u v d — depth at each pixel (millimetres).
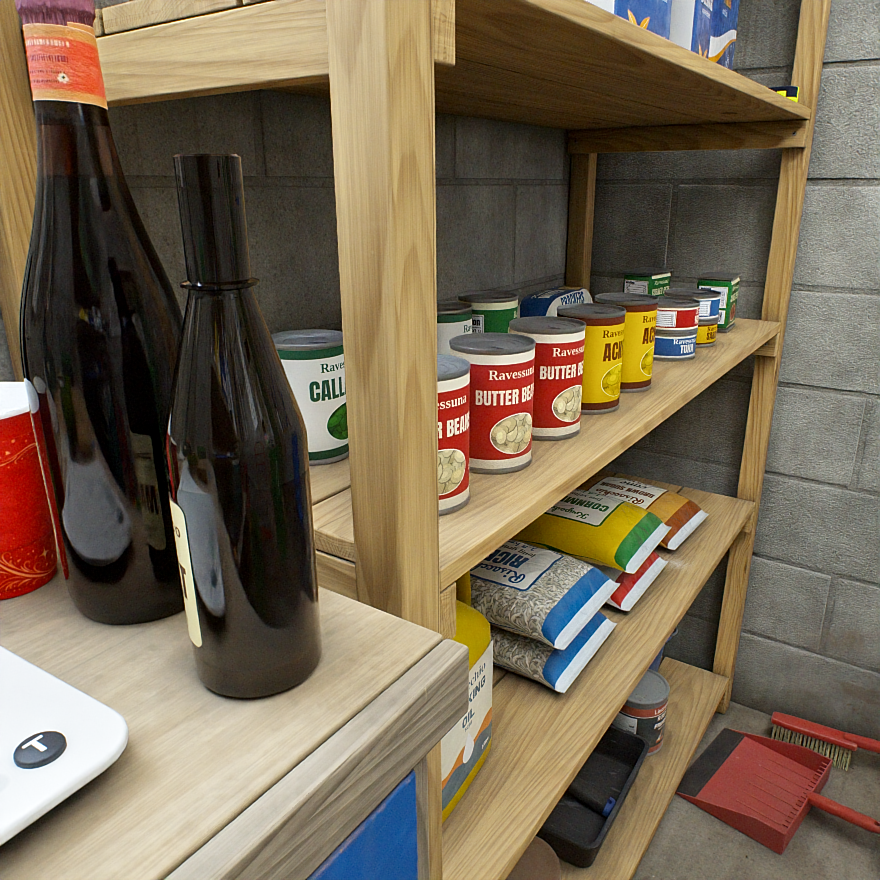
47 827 260
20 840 255
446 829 714
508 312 878
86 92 322
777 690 1598
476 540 516
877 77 1199
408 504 429
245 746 298
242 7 440
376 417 414
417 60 363
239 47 448
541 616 887
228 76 460
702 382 941
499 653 937
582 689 913
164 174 741
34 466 397
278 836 266
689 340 1032
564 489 625
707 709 1492
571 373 700
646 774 1328
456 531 530
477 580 948
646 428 782
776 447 1458
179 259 775
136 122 706
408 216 380
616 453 717
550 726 850
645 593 1127
